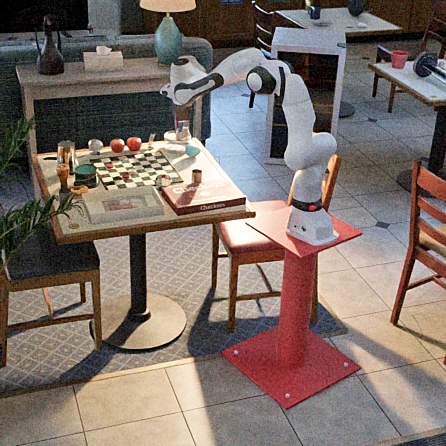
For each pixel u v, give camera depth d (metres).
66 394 3.142
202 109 5.117
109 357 3.363
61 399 3.114
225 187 3.142
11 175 4.968
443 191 3.126
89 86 4.405
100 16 7.348
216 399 3.149
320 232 2.933
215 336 3.527
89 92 4.422
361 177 5.146
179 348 3.438
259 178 5.070
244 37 7.751
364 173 5.205
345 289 3.919
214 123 5.933
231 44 7.837
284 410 3.106
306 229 2.957
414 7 8.143
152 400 3.129
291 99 2.817
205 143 5.298
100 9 7.317
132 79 4.470
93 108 4.851
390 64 4.932
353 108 6.300
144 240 3.365
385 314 3.735
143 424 3.006
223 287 3.892
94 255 3.212
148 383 3.221
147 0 4.359
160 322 3.554
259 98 6.493
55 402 3.097
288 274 3.113
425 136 5.857
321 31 5.198
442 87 4.548
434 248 3.412
